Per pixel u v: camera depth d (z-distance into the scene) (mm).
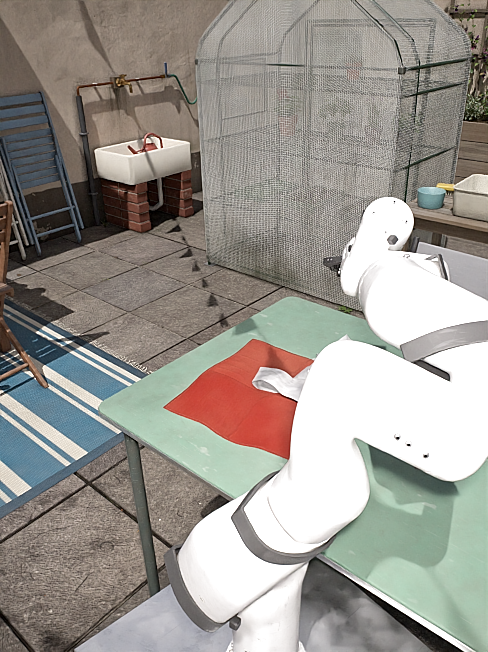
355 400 485
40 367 2713
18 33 3658
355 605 930
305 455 495
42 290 3487
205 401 1225
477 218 2554
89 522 1878
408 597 805
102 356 2787
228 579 550
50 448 2201
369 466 1039
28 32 3705
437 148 3094
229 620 644
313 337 1455
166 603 941
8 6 3561
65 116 4084
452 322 546
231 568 546
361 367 491
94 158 4371
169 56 4611
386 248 823
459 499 964
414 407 486
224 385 1276
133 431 1143
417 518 930
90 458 2144
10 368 2710
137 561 1739
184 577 637
